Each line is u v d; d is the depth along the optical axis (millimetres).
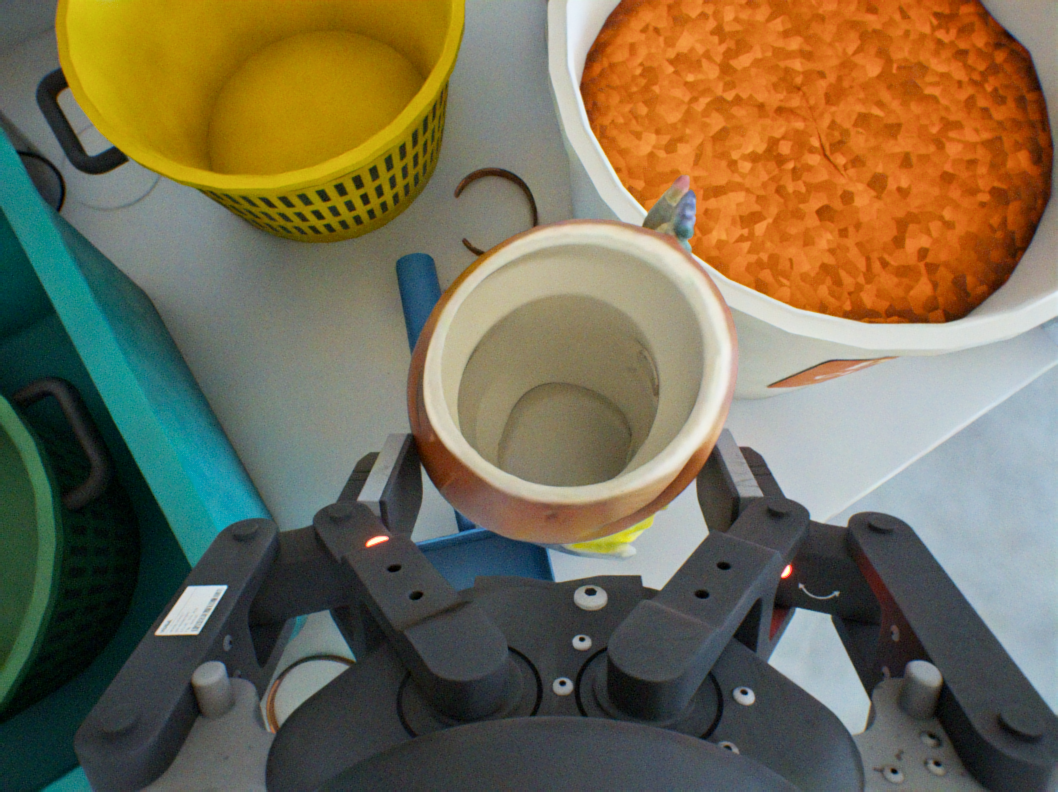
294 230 461
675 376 182
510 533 178
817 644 1263
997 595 1282
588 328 213
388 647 114
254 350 478
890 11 367
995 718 96
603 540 230
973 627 112
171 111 467
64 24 385
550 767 63
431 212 499
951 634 111
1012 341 481
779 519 142
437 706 100
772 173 349
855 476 462
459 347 197
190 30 472
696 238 340
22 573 441
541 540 177
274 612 146
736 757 69
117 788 97
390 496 160
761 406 471
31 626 318
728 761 67
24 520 447
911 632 113
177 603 124
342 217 447
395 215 494
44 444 363
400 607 114
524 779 62
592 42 364
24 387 351
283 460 463
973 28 363
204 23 478
